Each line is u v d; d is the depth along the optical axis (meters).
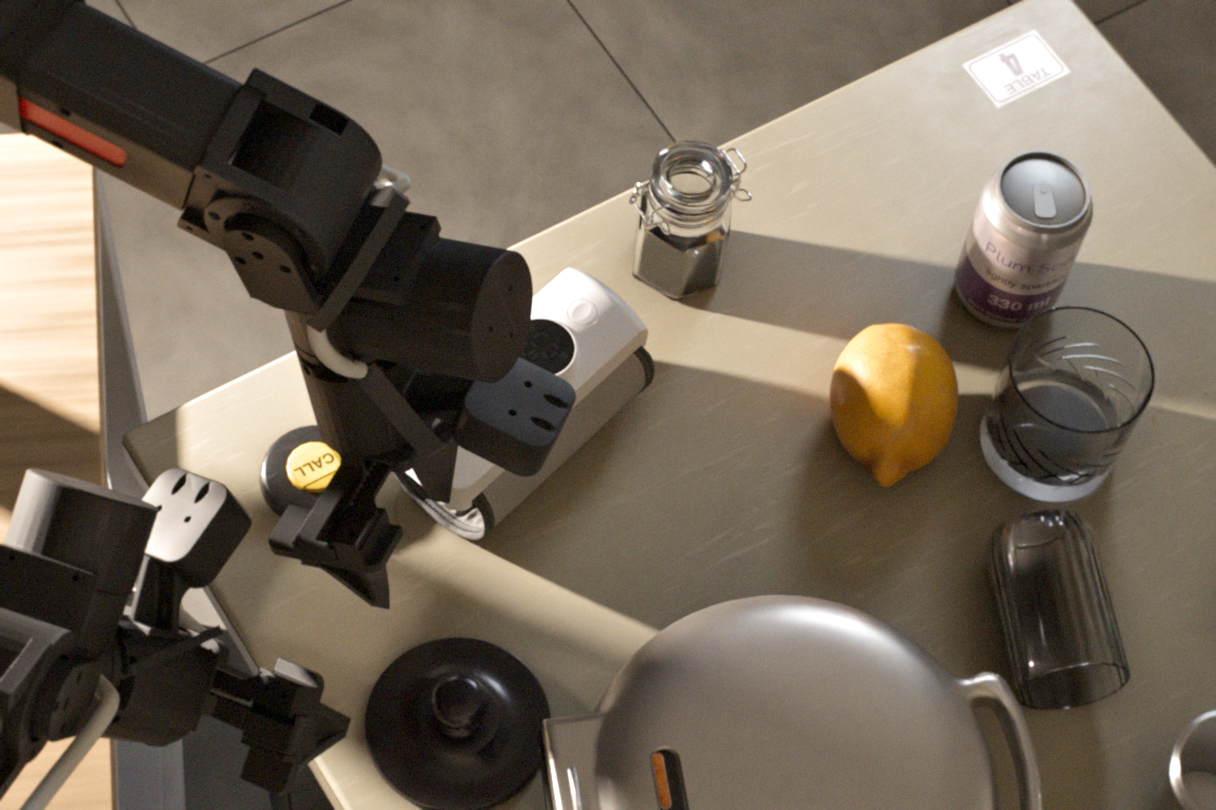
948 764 1.339
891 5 2.625
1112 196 1.626
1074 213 1.479
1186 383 1.563
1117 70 1.675
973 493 1.517
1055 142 1.644
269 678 1.205
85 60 1.103
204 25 2.560
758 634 1.369
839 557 1.491
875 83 1.658
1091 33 1.688
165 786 2.031
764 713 1.345
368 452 1.230
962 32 1.683
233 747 2.194
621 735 1.339
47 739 1.076
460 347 1.139
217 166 1.096
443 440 1.247
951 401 1.482
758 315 1.567
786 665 1.359
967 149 1.637
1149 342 1.575
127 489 1.942
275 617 1.451
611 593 1.471
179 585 1.199
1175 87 2.597
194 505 1.202
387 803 1.402
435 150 2.504
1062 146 1.643
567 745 1.341
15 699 1.043
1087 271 1.598
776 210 1.605
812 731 1.342
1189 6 2.649
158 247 2.431
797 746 1.337
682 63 2.573
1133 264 1.602
